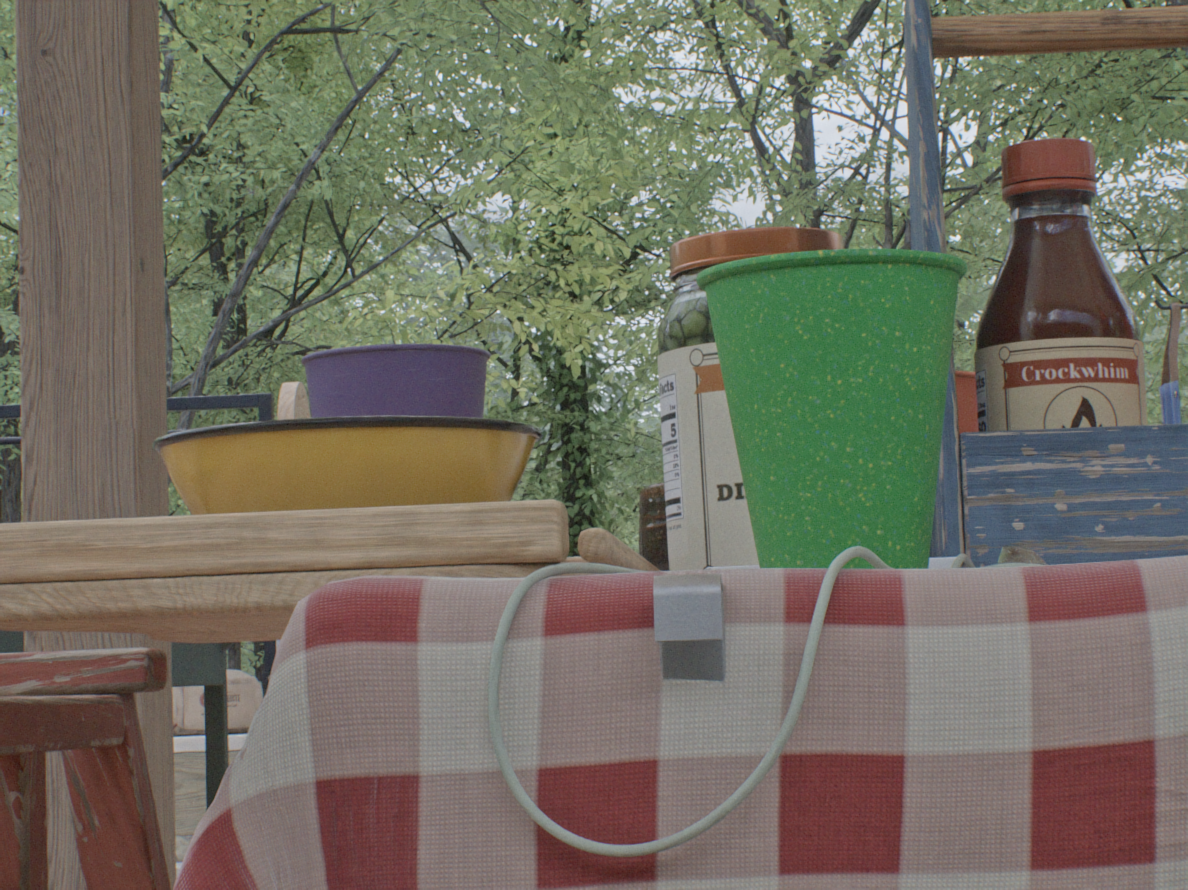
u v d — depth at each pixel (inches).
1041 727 25.26
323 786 26.36
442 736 25.95
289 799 26.29
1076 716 25.25
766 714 25.54
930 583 25.96
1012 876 25.16
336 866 26.36
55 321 122.35
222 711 146.31
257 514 37.96
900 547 32.04
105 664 52.29
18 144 123.33
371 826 26.23
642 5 443.31
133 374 121.83
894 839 25.30
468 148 608.23
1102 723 25.20
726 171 613.35
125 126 123.00
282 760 26.28
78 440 121.73
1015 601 25.72
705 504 44.84
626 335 492.87
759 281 32.02
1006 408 43.90
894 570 26.31
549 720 25.72
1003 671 25.43
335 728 26.31
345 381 49.85
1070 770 25.17
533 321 484.22
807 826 25.35
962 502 42.58
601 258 616.97
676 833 25.15
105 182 122.81
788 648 25.67
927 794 25.32
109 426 121.68
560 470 628.49
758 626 25.78
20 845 45.55
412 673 26.07
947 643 25.56
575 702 25.71
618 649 25.79
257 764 26.14
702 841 25.41
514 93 480.70
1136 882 25.04
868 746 25.42
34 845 45.96
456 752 25.89
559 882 25.53
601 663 25.77
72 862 119.87
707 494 44.82
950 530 42.48
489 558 37.62
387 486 41.09
